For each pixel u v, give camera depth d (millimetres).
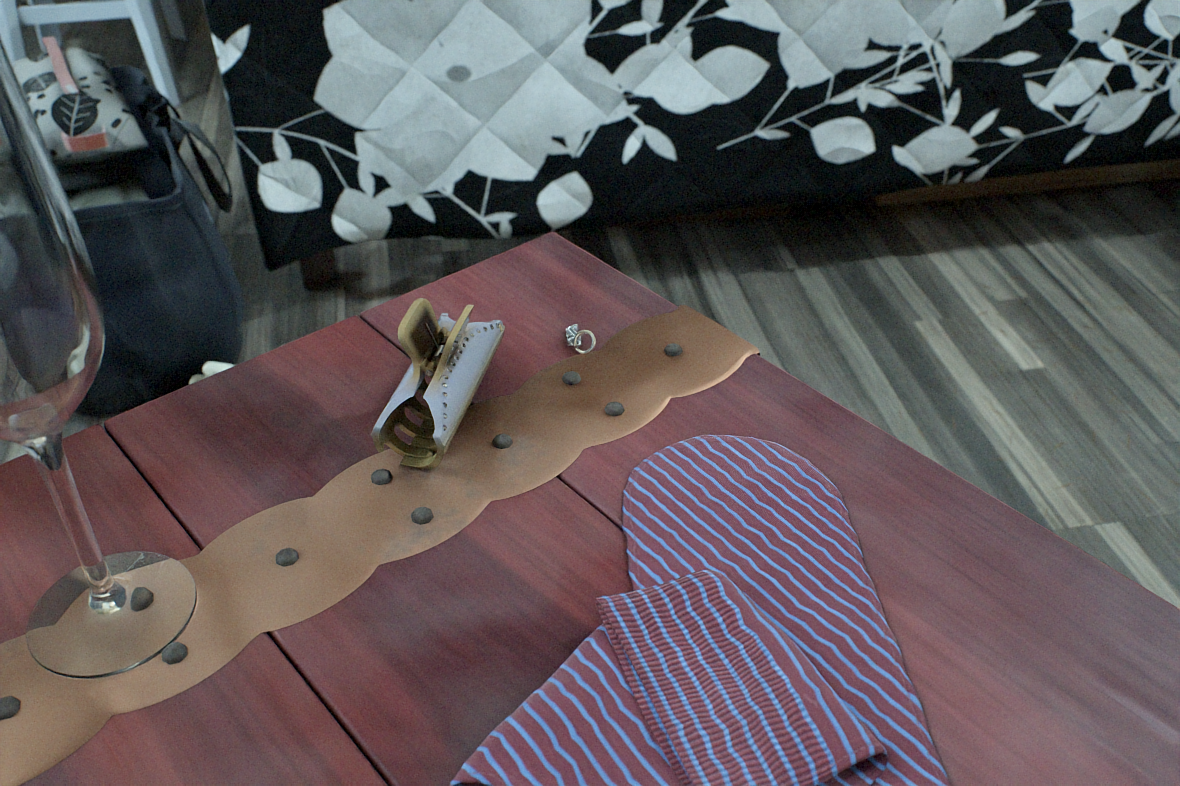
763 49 1329
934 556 417
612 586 404
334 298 1495
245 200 1715
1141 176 1786
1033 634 388
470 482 446
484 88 1304
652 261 1580
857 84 1383
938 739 353
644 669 362
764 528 425
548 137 1355
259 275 1540
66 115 1226
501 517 432
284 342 1412
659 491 441
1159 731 356
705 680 361
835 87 1380
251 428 474
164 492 442
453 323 486
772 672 358
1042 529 429
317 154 1321
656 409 485
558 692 350
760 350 1407
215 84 2080
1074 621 392
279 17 1207
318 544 417
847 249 1611
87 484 445
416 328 455
